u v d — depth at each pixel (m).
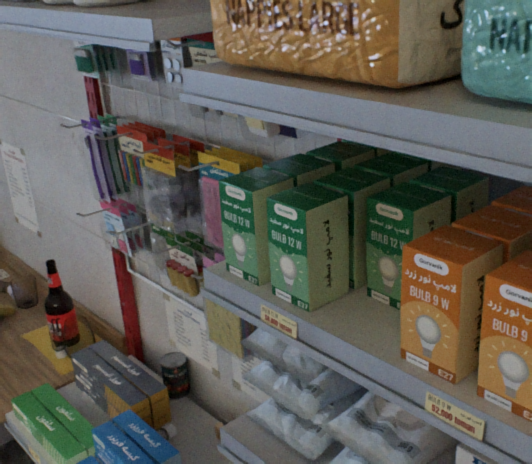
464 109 0.537
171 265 1.474
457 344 0.608
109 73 1.550
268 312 0.788
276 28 0.655
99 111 1.689
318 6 0.608
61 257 2.254
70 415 1.661
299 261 0.743
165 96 1.477
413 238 0.705
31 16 1.035
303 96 0.638
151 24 0.794
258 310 0.805
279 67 0.676
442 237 0.633
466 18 0.524
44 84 1.940
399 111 0.558
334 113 0.614
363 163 0.841
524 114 0.513
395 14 0.556
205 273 0.873
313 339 0.741
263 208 0.791
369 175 0.800
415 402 0.648
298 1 0.624
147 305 1.864
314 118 0.636
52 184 2.121
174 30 0.816
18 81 2.078
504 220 0.659
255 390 1.561
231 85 0.715
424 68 0.584
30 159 2.199
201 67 0.775
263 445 0.936
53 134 1.999
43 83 1.943
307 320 0.745
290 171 0.830
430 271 0.606
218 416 1.744
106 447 1.448
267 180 0.805
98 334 2.165
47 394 1.744
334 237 0.751
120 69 1.565
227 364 1.626
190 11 0.854
